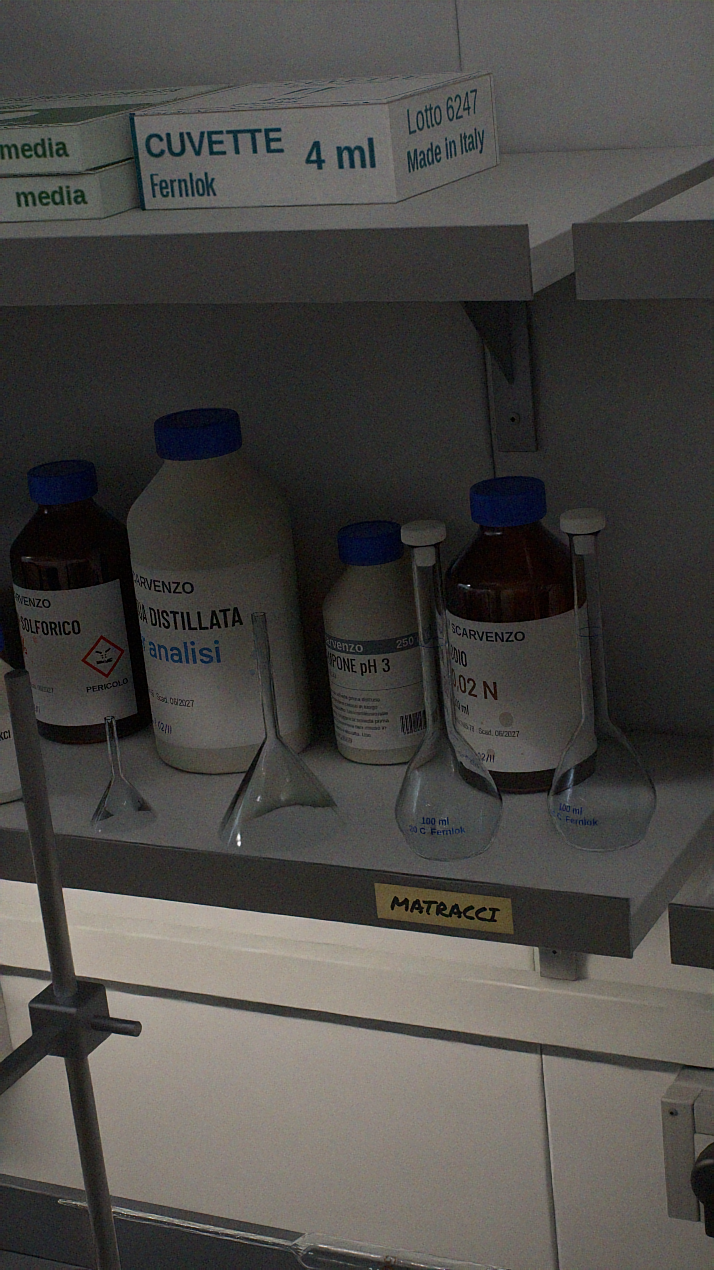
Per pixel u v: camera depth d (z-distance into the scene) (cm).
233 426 130.3
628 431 128.1
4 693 130.8
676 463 127.4
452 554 135.7
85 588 137.1
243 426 139.2
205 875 121.2
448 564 136.1
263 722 132.7
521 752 125.3
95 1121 115.4
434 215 105.7
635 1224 146.1
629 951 111.0
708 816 121.2
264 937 151.2
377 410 134.7
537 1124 146.9
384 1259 137.6
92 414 143.8
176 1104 160.2
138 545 131.0
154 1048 159.3
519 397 129.5
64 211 116.5
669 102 120.8
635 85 121.3
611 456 129.1
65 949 112.1
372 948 148.0
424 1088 150.0
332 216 108.7
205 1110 159.1
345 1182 155.7
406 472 135.2
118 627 138.8
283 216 110.4
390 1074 150.8
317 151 111.6
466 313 123.5
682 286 91.8
